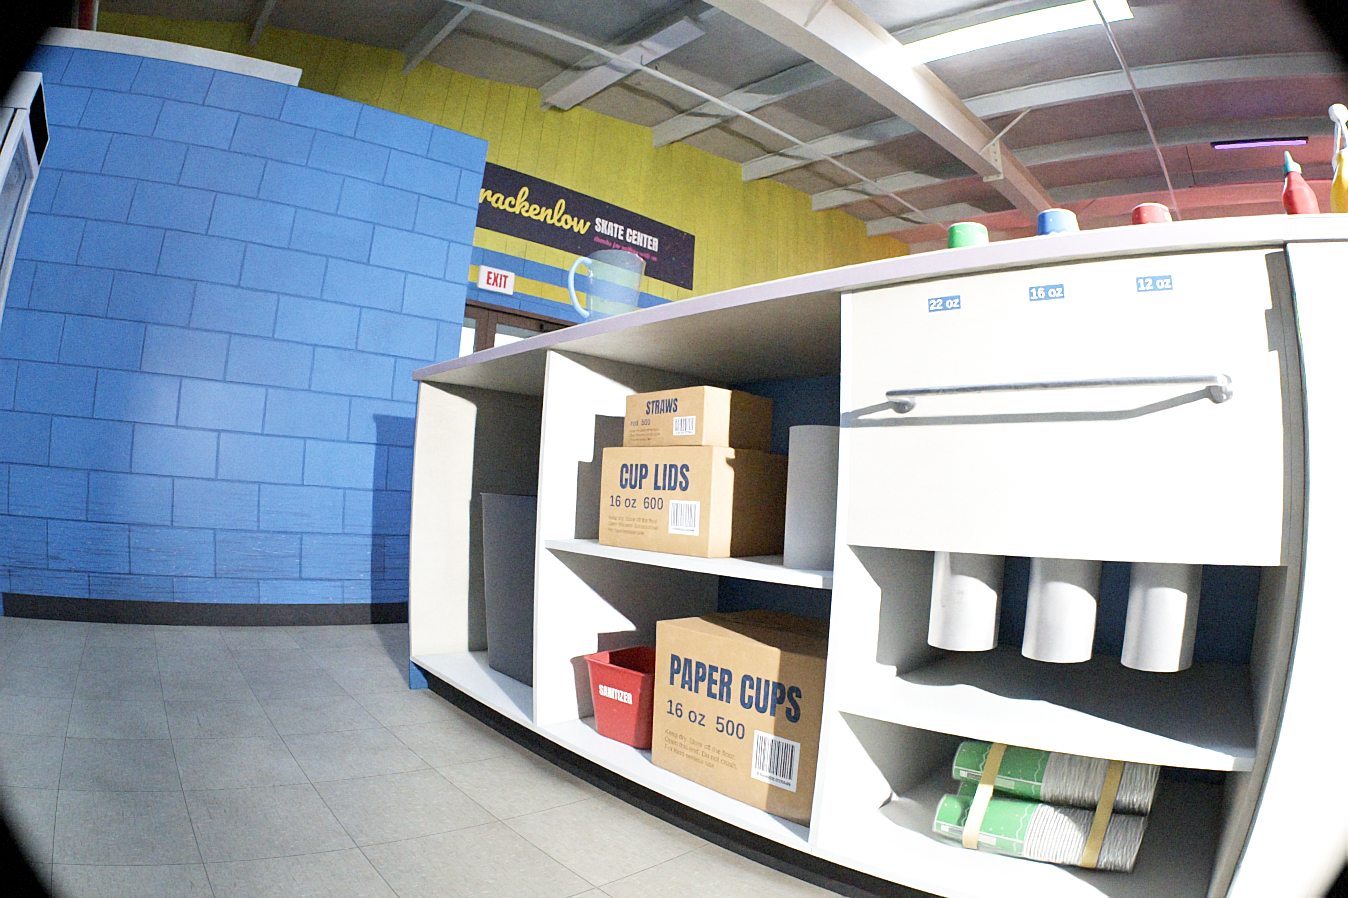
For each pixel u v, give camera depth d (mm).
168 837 805
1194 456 637
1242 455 592
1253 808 513
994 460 827
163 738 1193
